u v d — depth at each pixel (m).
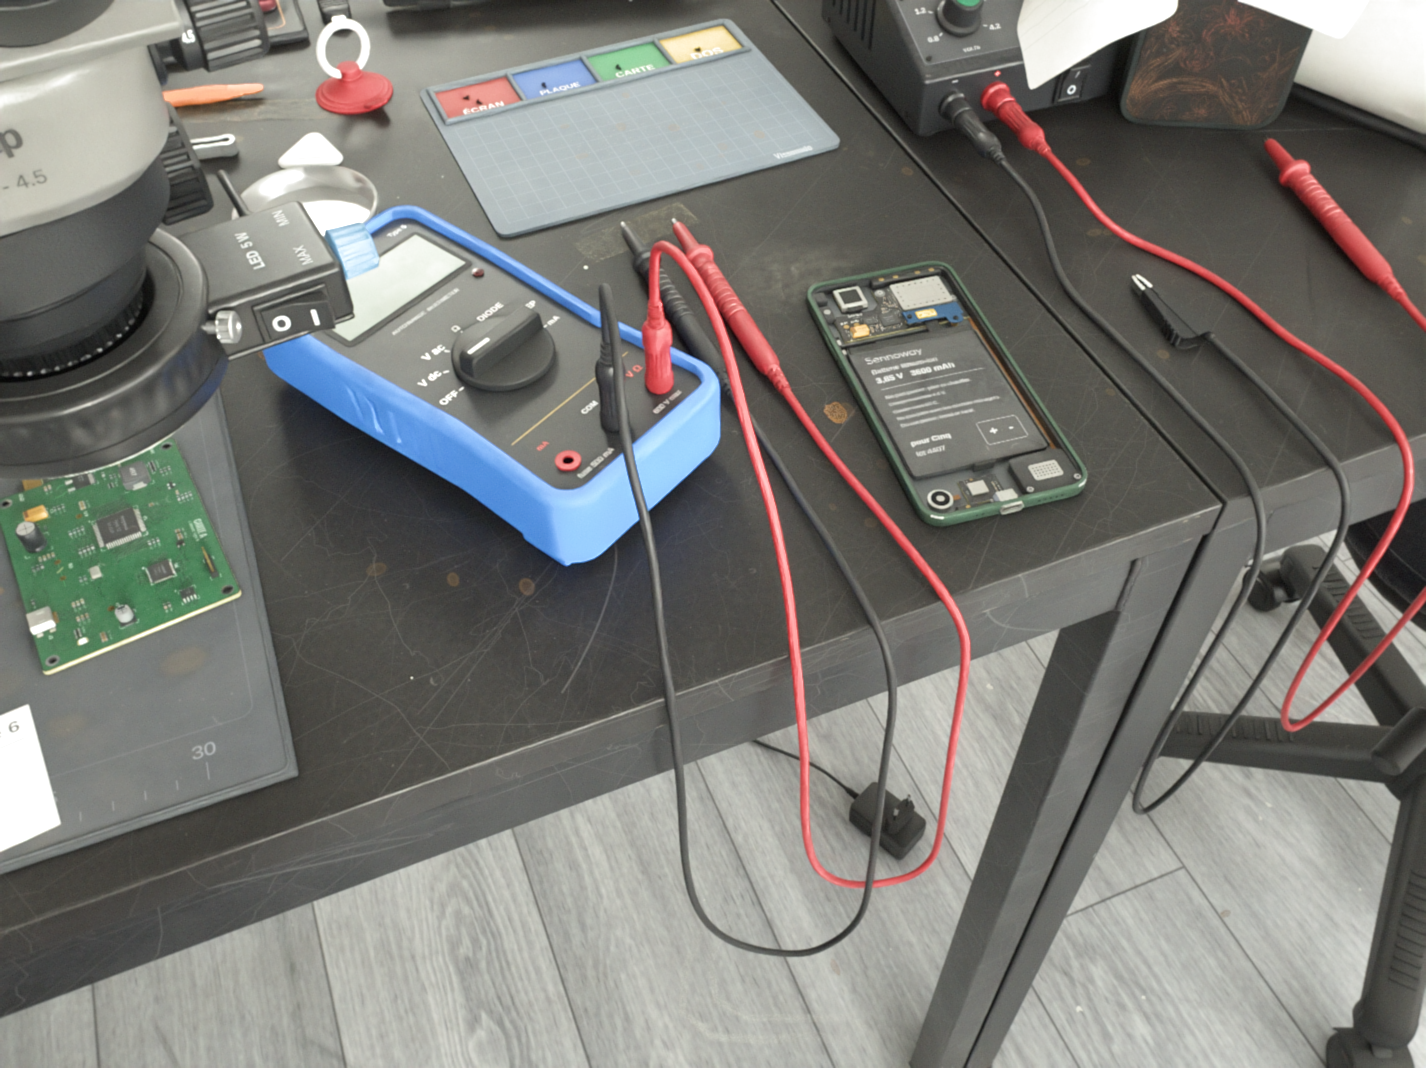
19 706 0.439
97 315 0.355
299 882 0.441
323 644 0.458
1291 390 0.539
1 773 0.421
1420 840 1.073
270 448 0.522
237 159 0.658
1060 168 0.606
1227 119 0.663
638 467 0.462
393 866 0.458
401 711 0.439
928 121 0.650
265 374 0.552
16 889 0.399
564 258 0.603
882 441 0.515
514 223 0.618
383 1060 1.079
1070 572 0.490
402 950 1.140
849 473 0.503
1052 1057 1.076
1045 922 0.824
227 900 0.431
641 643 0.457
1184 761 1.258
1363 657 1.202
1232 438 0.521
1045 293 0.583
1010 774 0.692
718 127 0.671
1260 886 1.173
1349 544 0.880
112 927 0.416
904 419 0.524
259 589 0.471
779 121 0.674
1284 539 0.550
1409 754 0.848
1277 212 0.621
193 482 0.504
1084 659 0.576
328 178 0.636
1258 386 0.535
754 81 0.700
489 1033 1.092
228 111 0.687
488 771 0.431
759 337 0.550
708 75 0.705
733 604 0.468
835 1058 1.076
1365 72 0.633
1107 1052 1.078
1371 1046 1.027
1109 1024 1.093
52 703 0.439
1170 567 0.522
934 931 1.147
